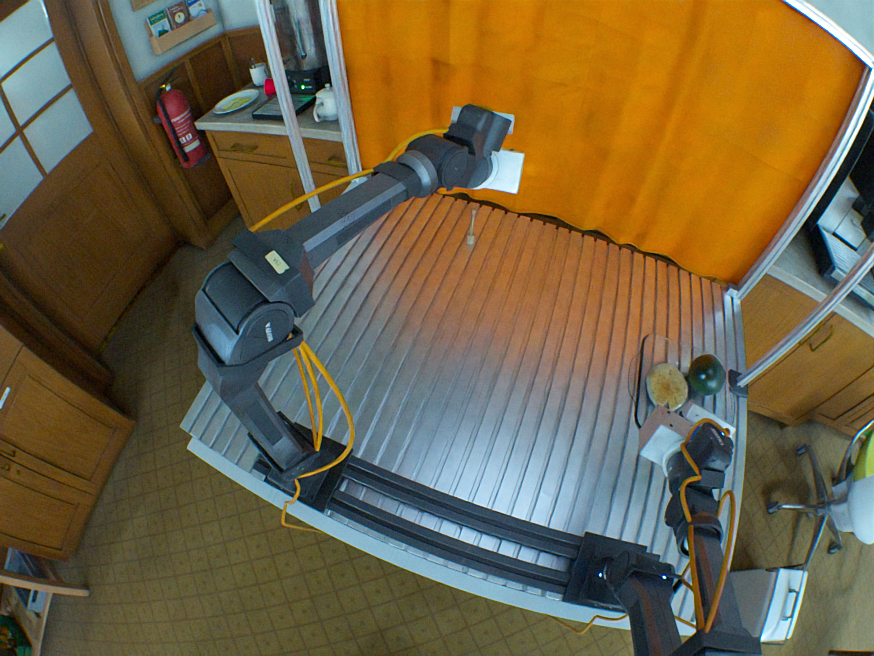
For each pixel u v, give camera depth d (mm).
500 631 1091
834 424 1243
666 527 588
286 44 1112
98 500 1282
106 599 1017
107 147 1397
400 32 712
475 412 735
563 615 523
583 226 985
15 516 739
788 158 541
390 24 703
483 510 599
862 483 700
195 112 1636
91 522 1215
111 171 1491
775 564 1050
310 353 363
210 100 1691
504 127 446
